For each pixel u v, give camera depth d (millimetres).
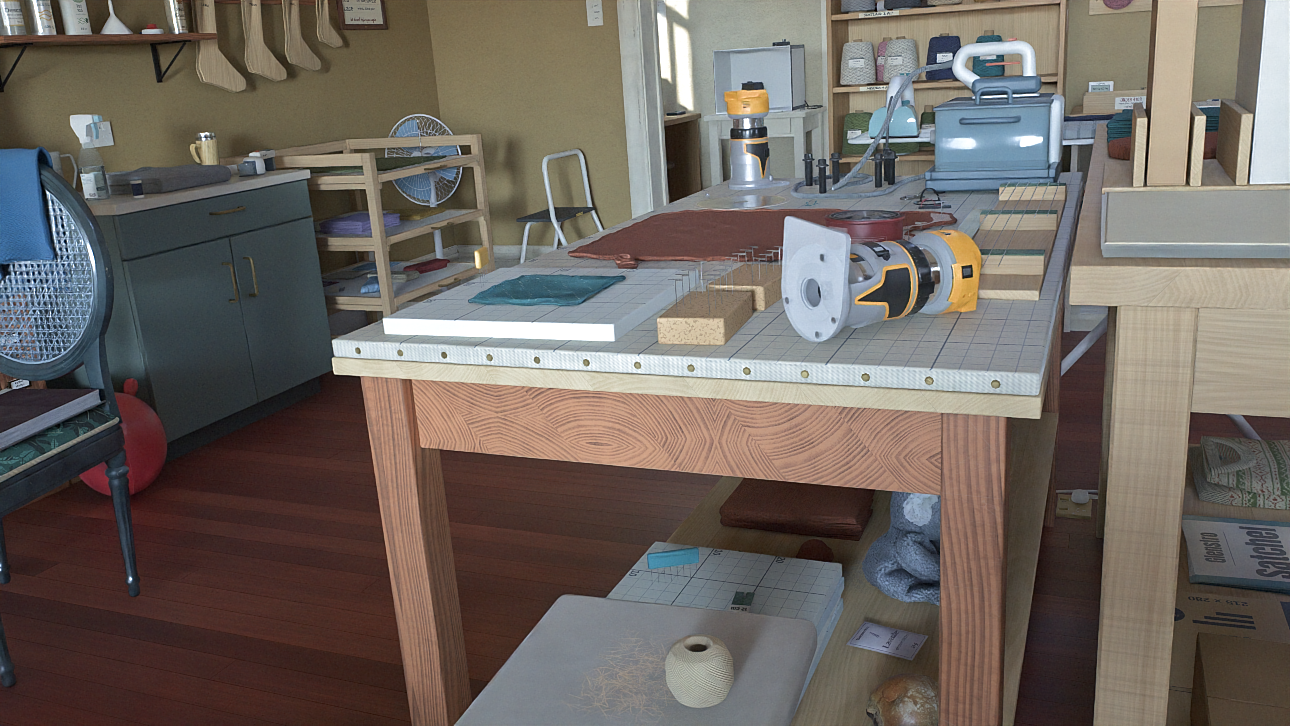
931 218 1795
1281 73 1218
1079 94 4151
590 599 1045
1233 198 1140
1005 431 1006
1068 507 2536
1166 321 953
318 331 3792
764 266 1376
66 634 2282
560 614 1021
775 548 1831
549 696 890
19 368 2382
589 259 1675
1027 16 4118
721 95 6370
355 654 2125
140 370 3134
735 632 968
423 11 5095
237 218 3412
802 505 1899
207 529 2771
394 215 4070
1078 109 3996
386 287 3805
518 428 1241
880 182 2256
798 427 1106
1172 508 996
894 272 1112
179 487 3075
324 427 3515
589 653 950
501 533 2628
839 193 2134
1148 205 1133
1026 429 2297
